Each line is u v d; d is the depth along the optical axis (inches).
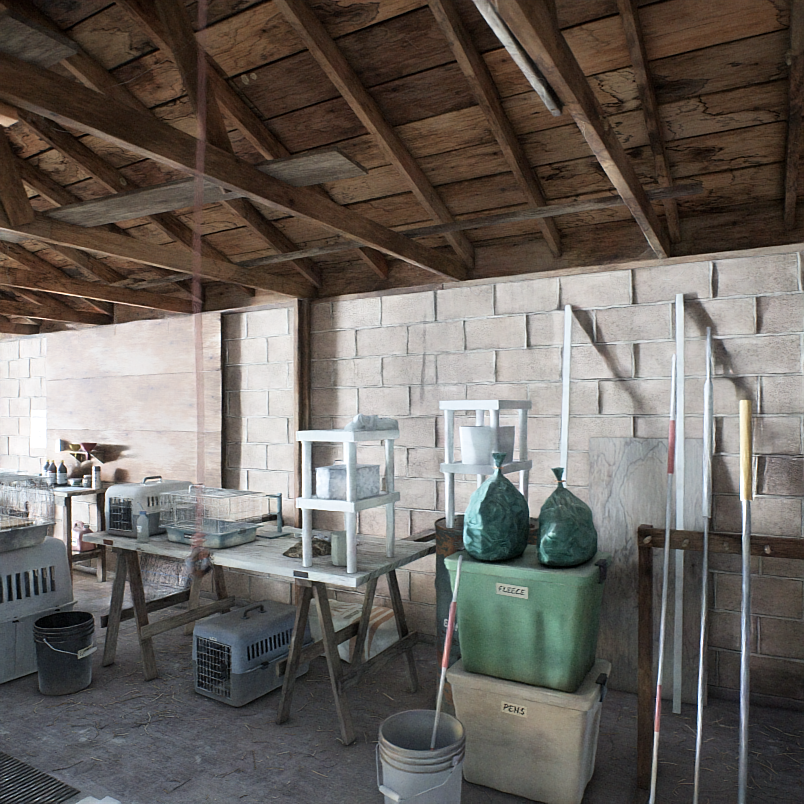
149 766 102.01
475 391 152.78
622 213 135.84
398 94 115.25
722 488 125.55
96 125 68.43
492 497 96.88
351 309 171.12
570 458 141.07
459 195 139.68
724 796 92.15
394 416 163.69
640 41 92.31
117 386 217.38
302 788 96.36
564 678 90.27
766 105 102.75
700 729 78.17
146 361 209.76
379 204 147.79
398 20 100.13
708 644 126.35
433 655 150.84
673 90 103.66
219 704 124.65
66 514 205.70
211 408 194.20
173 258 137.23
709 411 94.01
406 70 109.53
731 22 90.28
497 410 116.56
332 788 96.39
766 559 121.40
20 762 101.63
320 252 145.72
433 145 126.05
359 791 95.59
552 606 90.23
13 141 146.76
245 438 189.50
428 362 159.19
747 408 90.23
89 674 133.13
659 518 129.66
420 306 160.51
